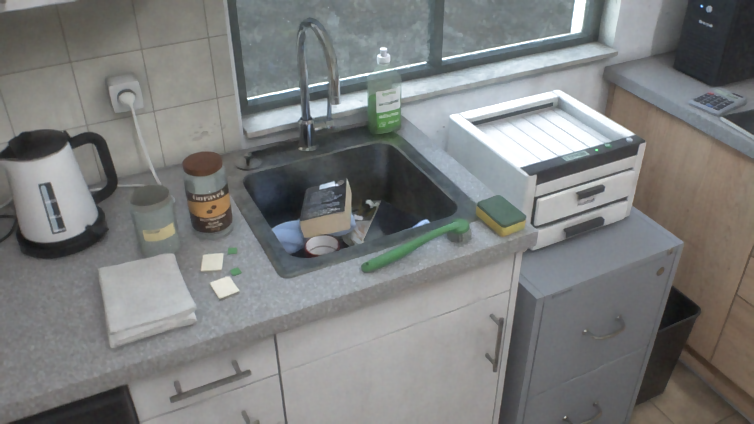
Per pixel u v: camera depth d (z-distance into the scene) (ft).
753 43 6.591
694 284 6.959
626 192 5.721
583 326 5.640
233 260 4.493
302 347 4.464
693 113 6.259
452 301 4.918
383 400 5.142
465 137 5.799
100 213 4.844
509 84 6.686
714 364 6.979
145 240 4.417
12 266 4.449
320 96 6.070
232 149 5.670
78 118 4.964
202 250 4.583
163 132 5.320
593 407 6.462
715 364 6.966
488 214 4.734
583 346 5.803
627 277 5.569
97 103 4.973
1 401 3.518
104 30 4.739
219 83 5.327
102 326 3.985
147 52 4.953
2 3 3.374
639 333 6.139
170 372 4.067
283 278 4.340
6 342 3.874
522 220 4.693
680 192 6.820
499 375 5.687
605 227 5.892
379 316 4.648
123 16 4.750
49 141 4.331
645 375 6.867
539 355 5.557
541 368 5.673
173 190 5.201
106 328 3.971
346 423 5.082
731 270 6.483
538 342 5.452
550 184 5.290
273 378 4.489
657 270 5.730
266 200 5.574
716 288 6.708
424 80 6.385
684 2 7.215
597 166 5.444
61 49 4.671
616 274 5.470
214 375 4.239
